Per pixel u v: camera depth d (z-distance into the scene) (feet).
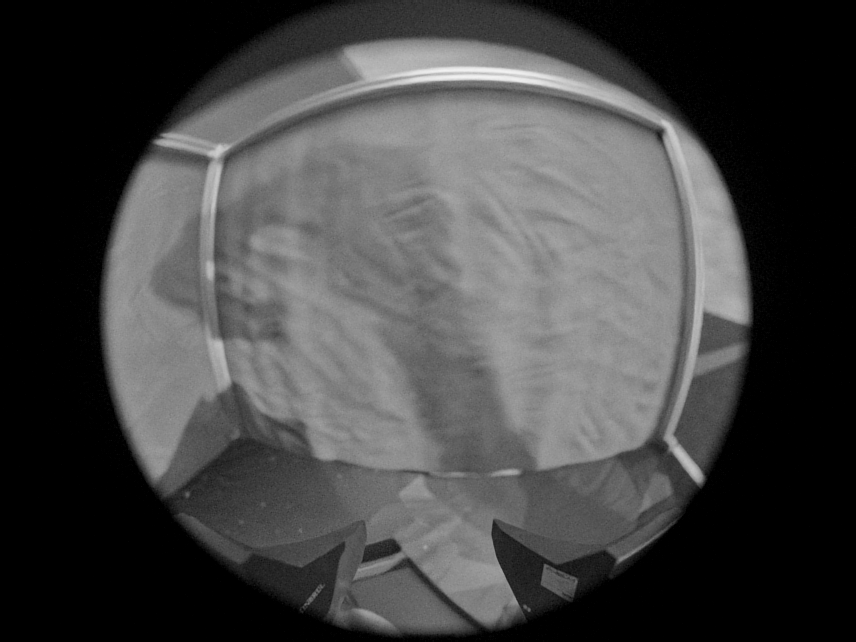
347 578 0.176
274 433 1.554
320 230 1.268
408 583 0.468
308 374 1.405
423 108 1.070
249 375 1.495
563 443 1.265
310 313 1.352
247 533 0.689
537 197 1.088
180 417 1.013
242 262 1.371
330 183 1.213
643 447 1.154
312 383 1.416
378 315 1.285
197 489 0.823
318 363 1.397
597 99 0.807
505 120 1.036
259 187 1.265
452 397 1.300
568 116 0.967
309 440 1.486
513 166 1.083
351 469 1.425
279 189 1.245
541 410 1.244
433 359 1.278
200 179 1.158
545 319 1.175
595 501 0.899
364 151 1.150
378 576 0.492
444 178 1.126
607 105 0.840
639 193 0.971
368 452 1.440
